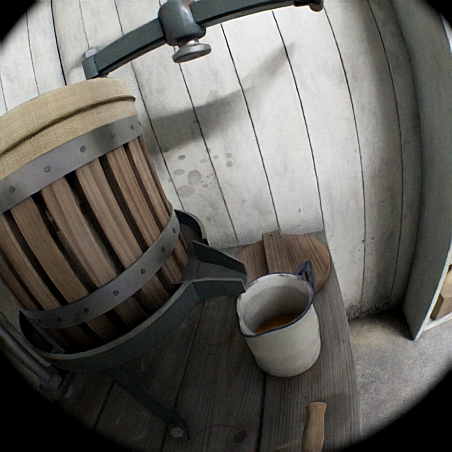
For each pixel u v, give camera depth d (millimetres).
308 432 178
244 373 342
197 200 686
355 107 521
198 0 288
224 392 313
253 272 549
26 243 172
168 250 280
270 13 449
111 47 343
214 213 697
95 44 515
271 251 551
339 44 459
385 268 712
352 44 452
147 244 254
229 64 520
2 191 140
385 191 600
